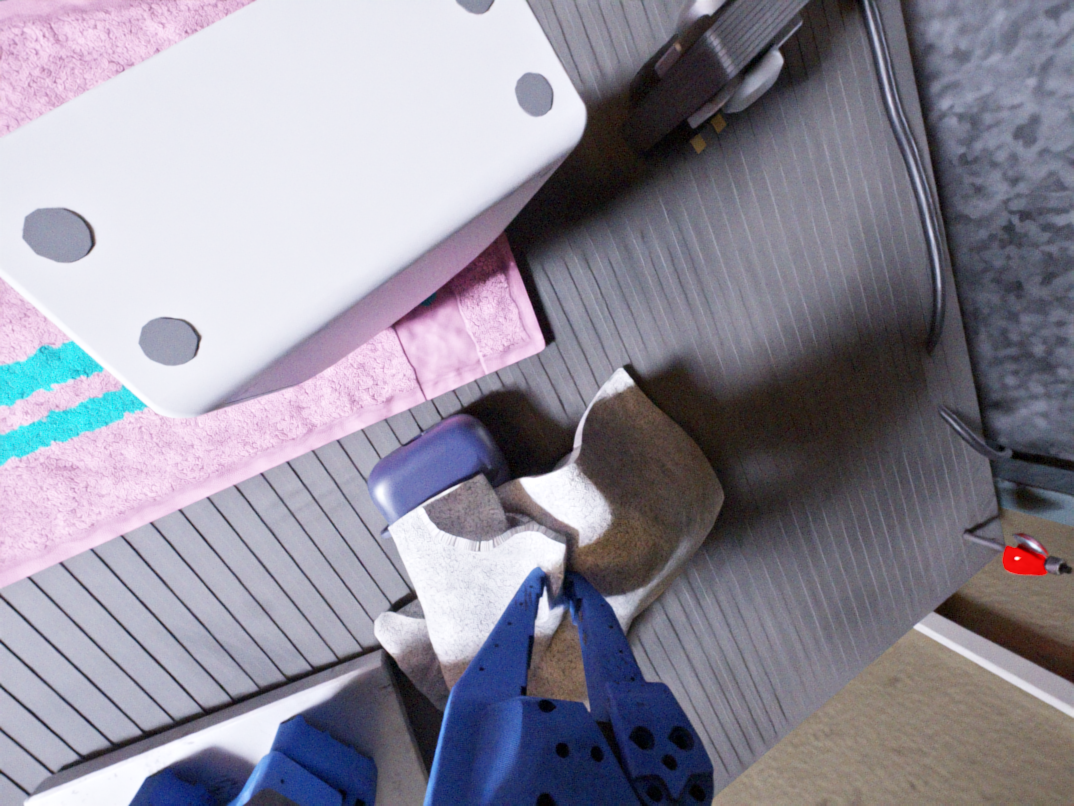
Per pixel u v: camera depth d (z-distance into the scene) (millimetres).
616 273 225
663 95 177
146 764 182
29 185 59
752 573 284
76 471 167
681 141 207
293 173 70
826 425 284
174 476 177
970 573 355
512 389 218
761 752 313
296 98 69
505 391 217
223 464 181
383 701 209
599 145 212
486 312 204
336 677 202
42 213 60
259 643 201
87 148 61
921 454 315
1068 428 360
